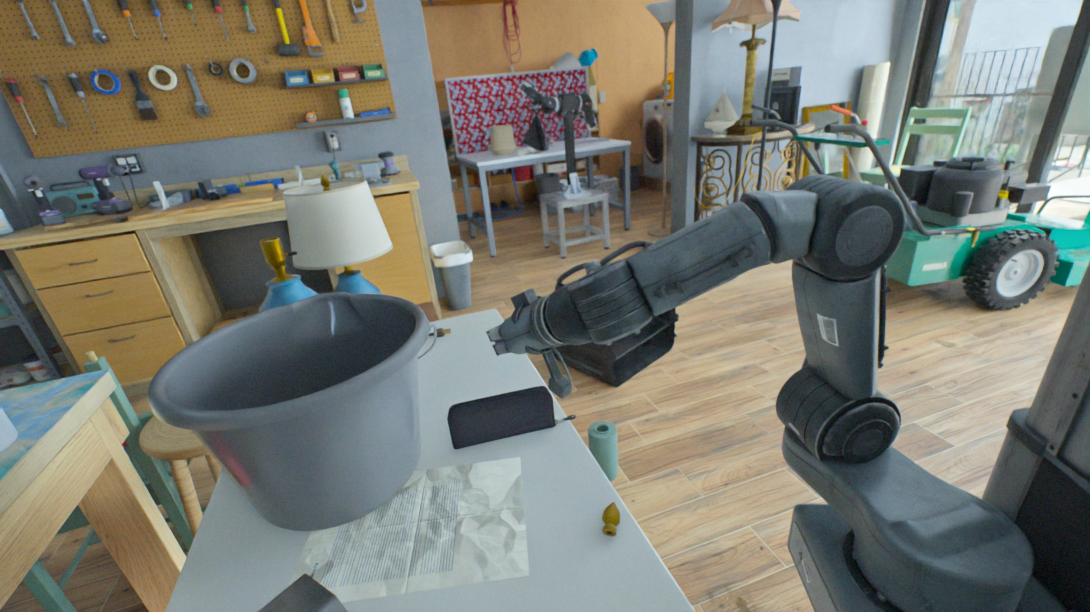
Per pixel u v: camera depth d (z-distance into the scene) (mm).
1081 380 435
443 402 927
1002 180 2401
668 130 5670
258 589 594
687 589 1315
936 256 2442
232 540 668
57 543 1679
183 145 2676
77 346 2353
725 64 3499
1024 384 1973
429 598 562
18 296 2536
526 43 5502
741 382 2171
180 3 2436
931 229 2378
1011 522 456
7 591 623
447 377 1011
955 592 419
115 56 2433
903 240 2474
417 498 706
